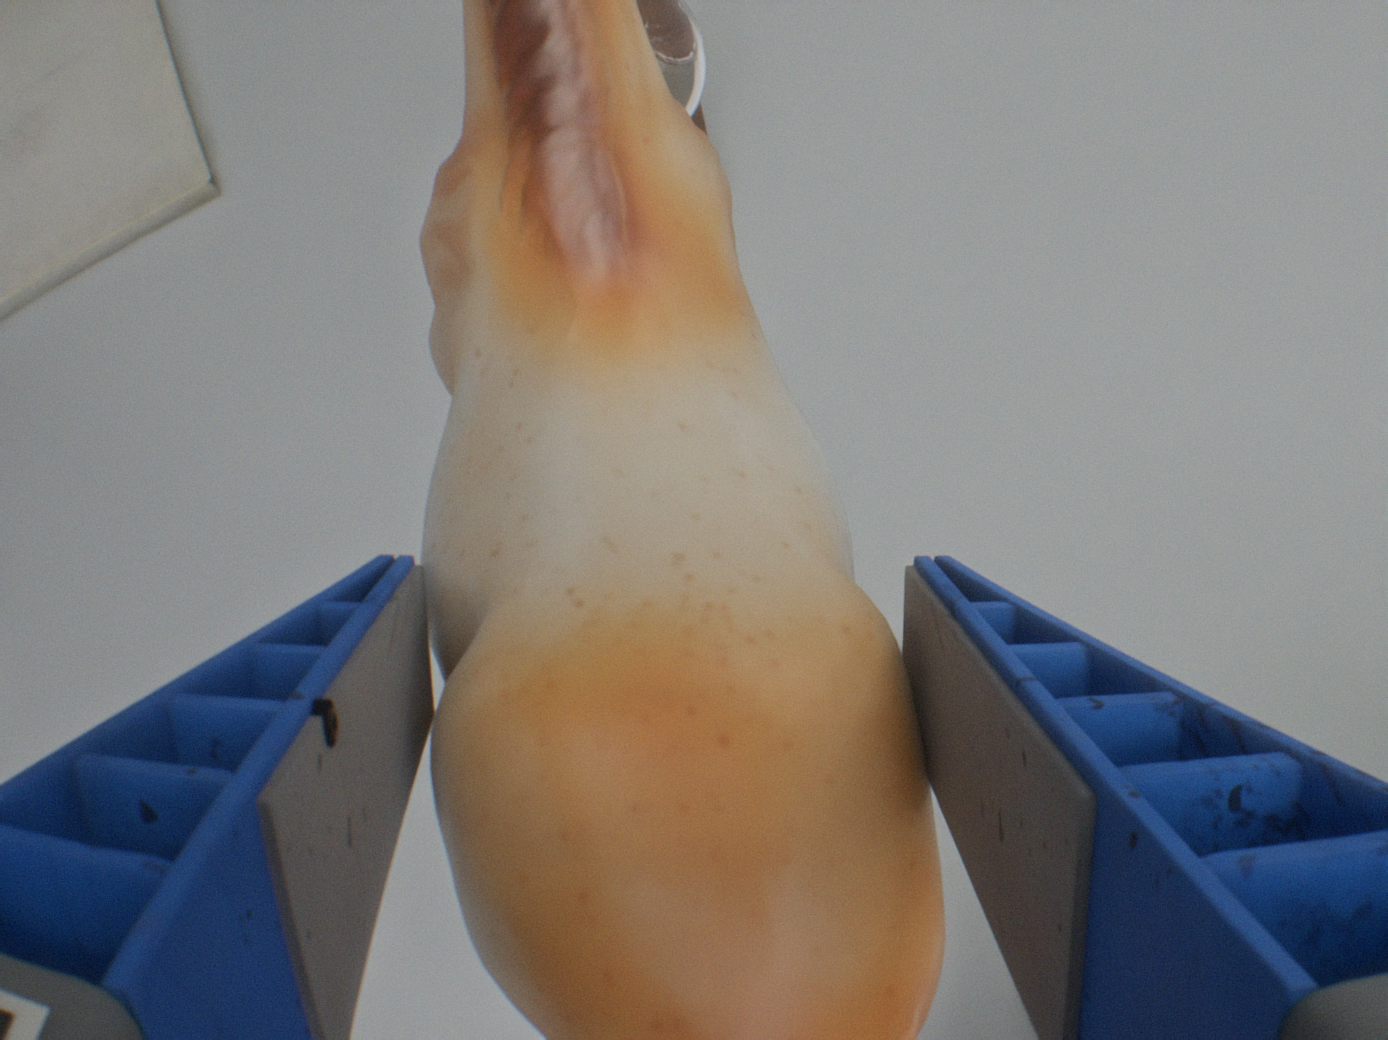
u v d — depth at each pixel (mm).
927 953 127
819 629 129
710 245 157
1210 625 582
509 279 145
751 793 118
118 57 485
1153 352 607
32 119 465
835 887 120
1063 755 93
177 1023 50
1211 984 66
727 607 126
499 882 114
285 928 74
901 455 561
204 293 490
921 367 574
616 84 150
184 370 480
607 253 145
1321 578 603
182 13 512
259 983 66
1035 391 586
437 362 174
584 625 122
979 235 597
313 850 82
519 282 145
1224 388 613
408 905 456
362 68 533
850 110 595
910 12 616
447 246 160
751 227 567
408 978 447
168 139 485
